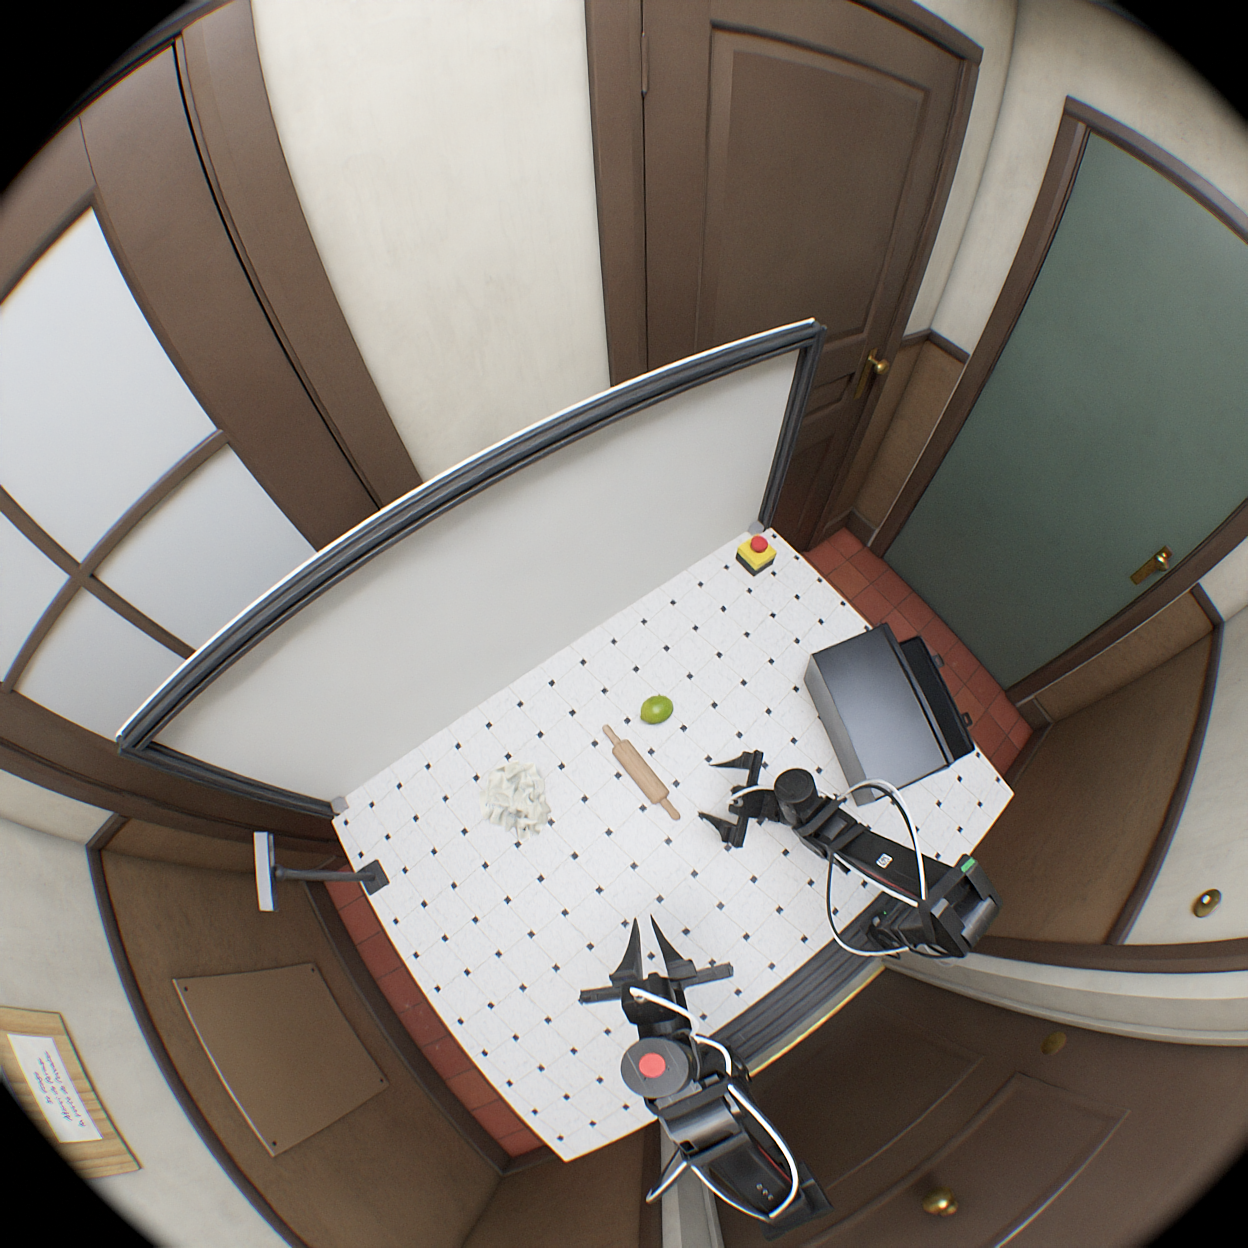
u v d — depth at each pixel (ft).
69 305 0.427
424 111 0.834
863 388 4.312
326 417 1.625
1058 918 2.310
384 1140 2.330
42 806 1.202
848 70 1.219
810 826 2.176
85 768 1.491
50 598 0.977
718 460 2.862
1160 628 3.314
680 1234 1.417
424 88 0.746
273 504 1.775
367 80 0.598
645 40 0.861
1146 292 1.781
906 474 5.738
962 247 3.091
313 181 0.828
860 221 2.385
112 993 1.094
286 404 1.450
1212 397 1.735
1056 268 2.429
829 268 2.673
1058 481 3.828
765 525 3.838
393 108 0.758
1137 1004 1.088
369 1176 1.755
